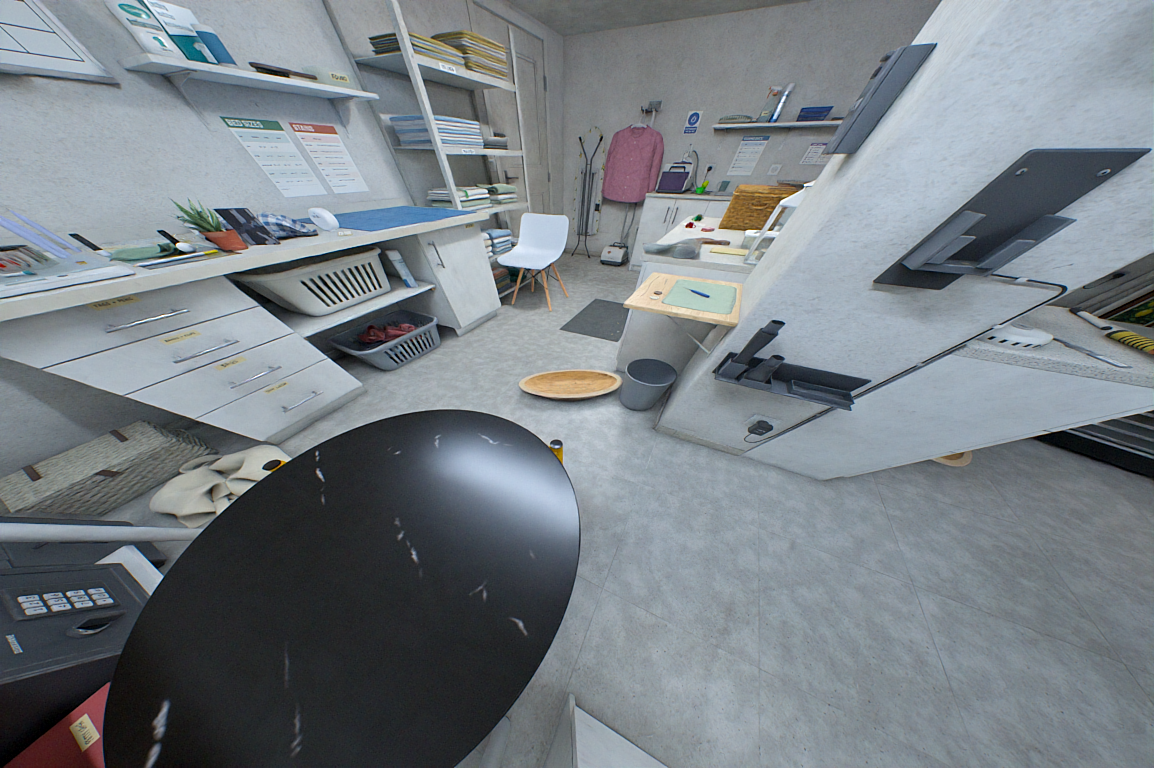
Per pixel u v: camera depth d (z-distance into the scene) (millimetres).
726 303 747
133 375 741
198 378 851
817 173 2189
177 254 787
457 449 517
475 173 1982
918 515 969
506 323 2087
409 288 1463
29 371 881
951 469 1115
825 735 596
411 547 386
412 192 1658
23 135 732
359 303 1308
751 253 863
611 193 2743
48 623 444
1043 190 330
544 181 2696
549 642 311
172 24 793
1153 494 1036
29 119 730
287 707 273
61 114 759
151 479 1015
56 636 432
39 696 391
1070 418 535
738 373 712
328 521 413
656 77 2104
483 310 1927
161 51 776
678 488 1044
